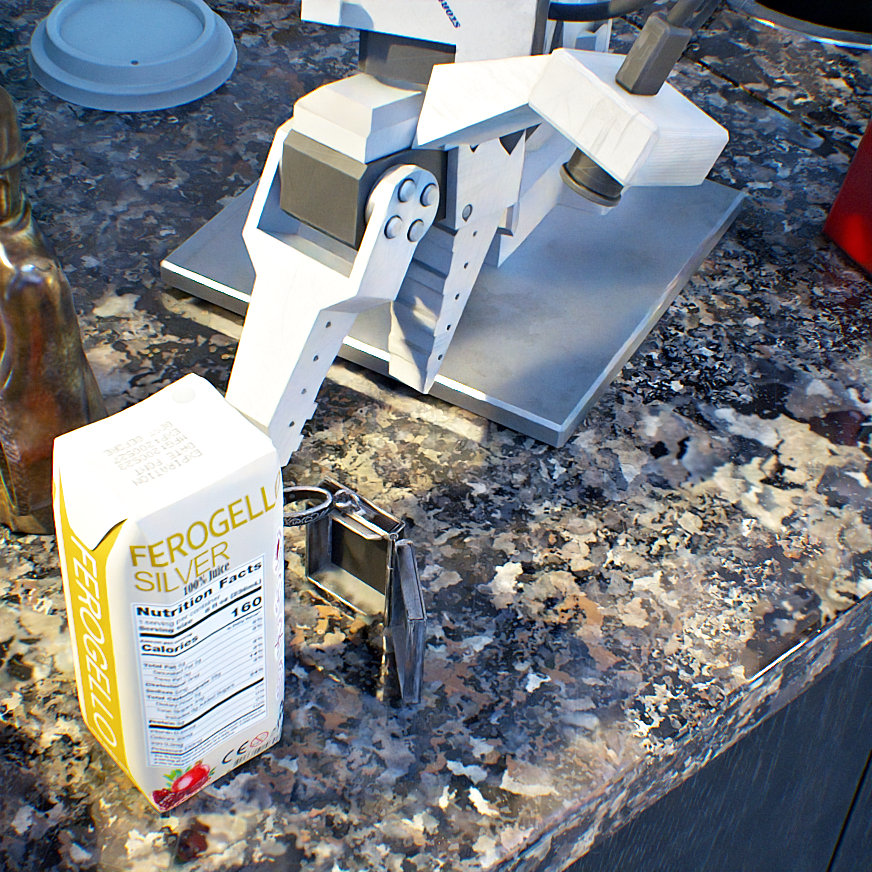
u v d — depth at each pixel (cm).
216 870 41.8
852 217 61.1
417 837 42.9
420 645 44.3
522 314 57.0
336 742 44.9
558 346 55.9
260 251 45.3
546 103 40.3
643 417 55.1
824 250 62.5
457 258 48.2
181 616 37.9
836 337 58.8
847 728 64.8
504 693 46.4
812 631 48.8
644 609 49.0
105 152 64.5
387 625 47.9
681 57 72.3
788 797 64.6
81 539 37.4
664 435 54.5
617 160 39.3
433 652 47.4
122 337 56.6
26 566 48.8
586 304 57.6
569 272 58.9
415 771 44.4
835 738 64.4
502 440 53.9
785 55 72.9
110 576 37.1
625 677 47.1
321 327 44.6
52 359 46.3
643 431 54.6
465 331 56.2
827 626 49.1
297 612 48.1
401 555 45.2
